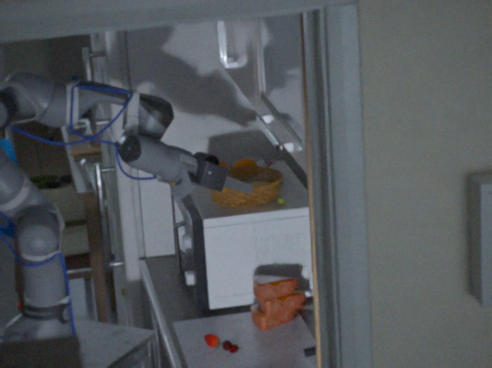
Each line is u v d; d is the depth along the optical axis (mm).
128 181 4363
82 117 9298
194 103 4331
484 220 2333
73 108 3645
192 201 4052
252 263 3955
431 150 2349
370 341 2428
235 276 3957
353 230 2365
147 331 3891
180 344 3788
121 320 4926
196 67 4300
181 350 3755
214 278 3948
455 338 2455
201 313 3981
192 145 4367
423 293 2420
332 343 2462
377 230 2372
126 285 4477
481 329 2459
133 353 3806
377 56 2286
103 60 4342
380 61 2290
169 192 4396
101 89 3660
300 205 3956
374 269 2391
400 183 2356
